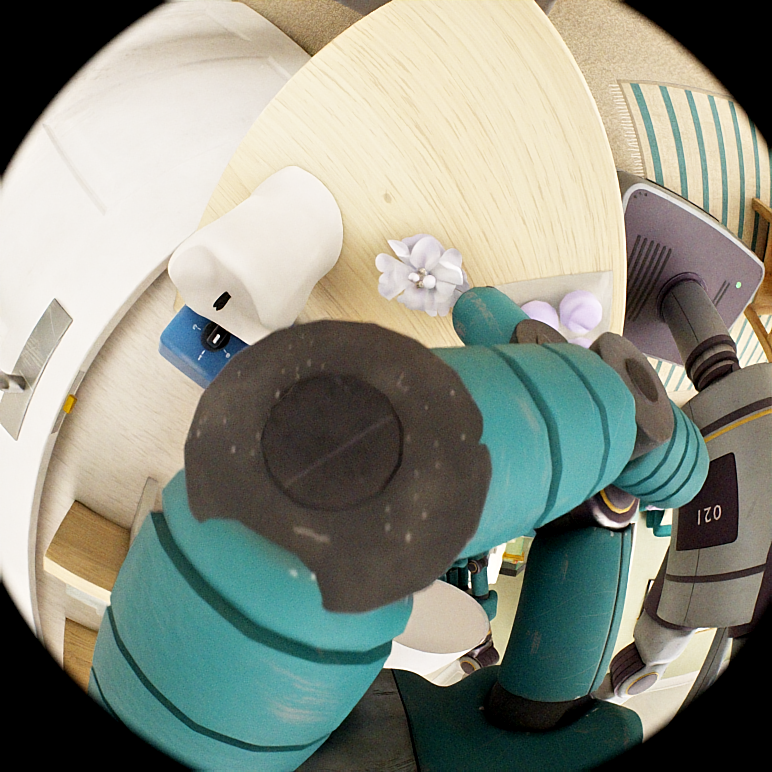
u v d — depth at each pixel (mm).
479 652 308
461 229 107
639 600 745
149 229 165
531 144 60
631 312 499
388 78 50
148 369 269
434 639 193
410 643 182
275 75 238
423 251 111
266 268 83
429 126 67
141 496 224
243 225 77
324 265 125
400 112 64
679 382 822
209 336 134
